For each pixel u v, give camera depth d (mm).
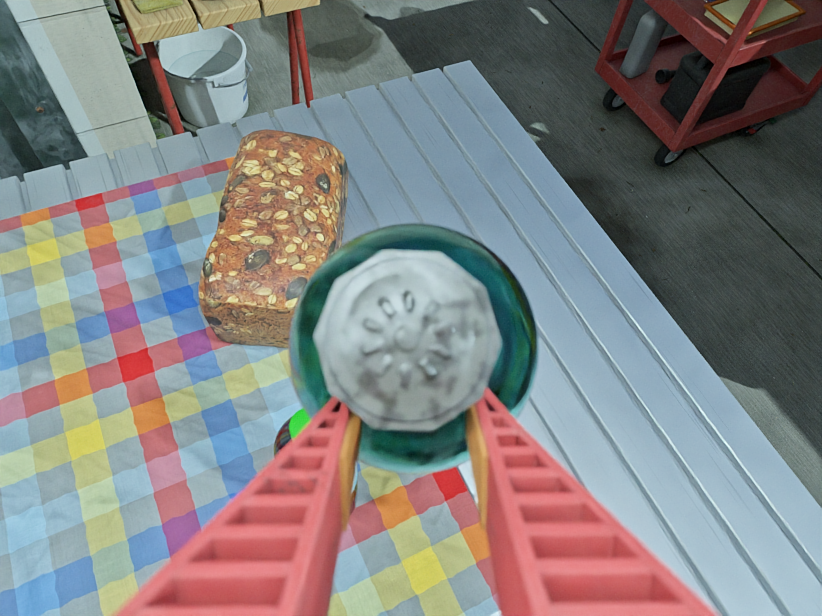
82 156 1175
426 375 120
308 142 698
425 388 121
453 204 841
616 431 670
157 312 704
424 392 121
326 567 100
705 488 644
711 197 2115
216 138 856
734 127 2051
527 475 109
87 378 656
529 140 901
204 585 83
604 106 2279
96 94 1095
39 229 753
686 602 77
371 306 122
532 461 119
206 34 2076
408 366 120
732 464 661
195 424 639
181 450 623
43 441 618
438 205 822
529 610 77
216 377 668
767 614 583
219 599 83
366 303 123
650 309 758
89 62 1045
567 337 728
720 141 2268
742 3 1817
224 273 604
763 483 651
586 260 796
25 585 549
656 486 641
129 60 2260
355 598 564
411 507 610
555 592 84
